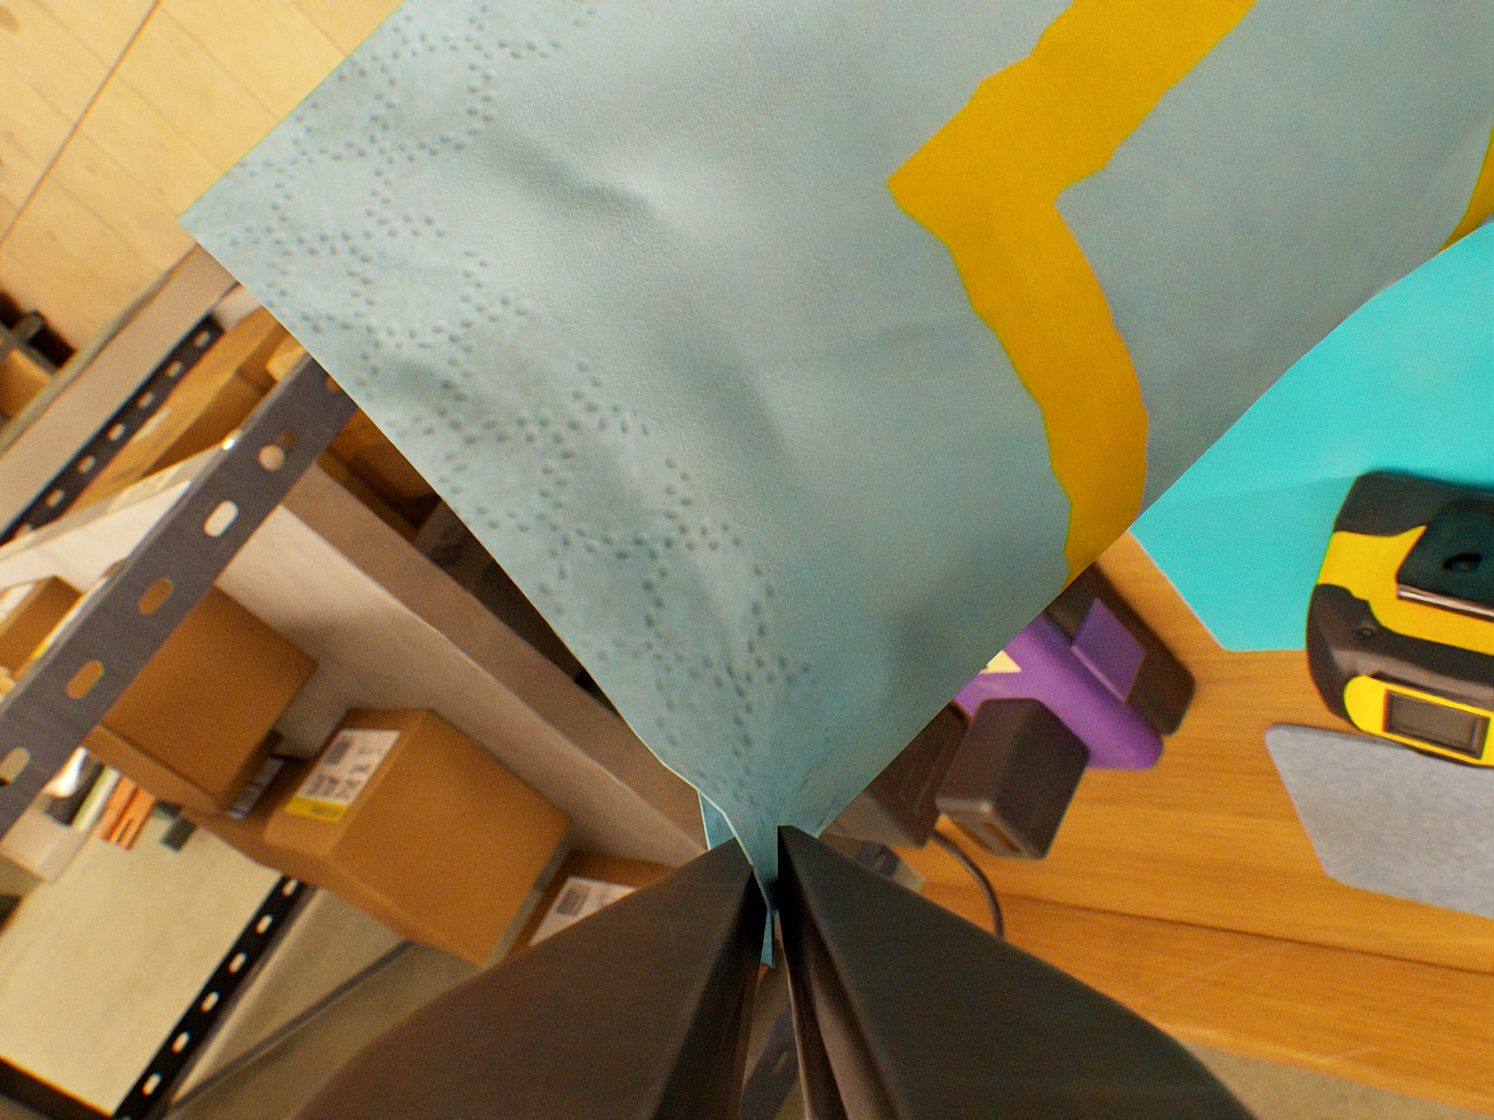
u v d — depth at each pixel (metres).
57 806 2.394
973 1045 0.084
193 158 2.483
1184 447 0.175
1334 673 0.371
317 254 0.148
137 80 2.355
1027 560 0.154
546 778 0.896
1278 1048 0.666
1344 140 0.174
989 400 0.146
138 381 2.661
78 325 3.496
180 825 2.044
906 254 0.144
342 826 0.860
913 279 0.144
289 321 0.145
